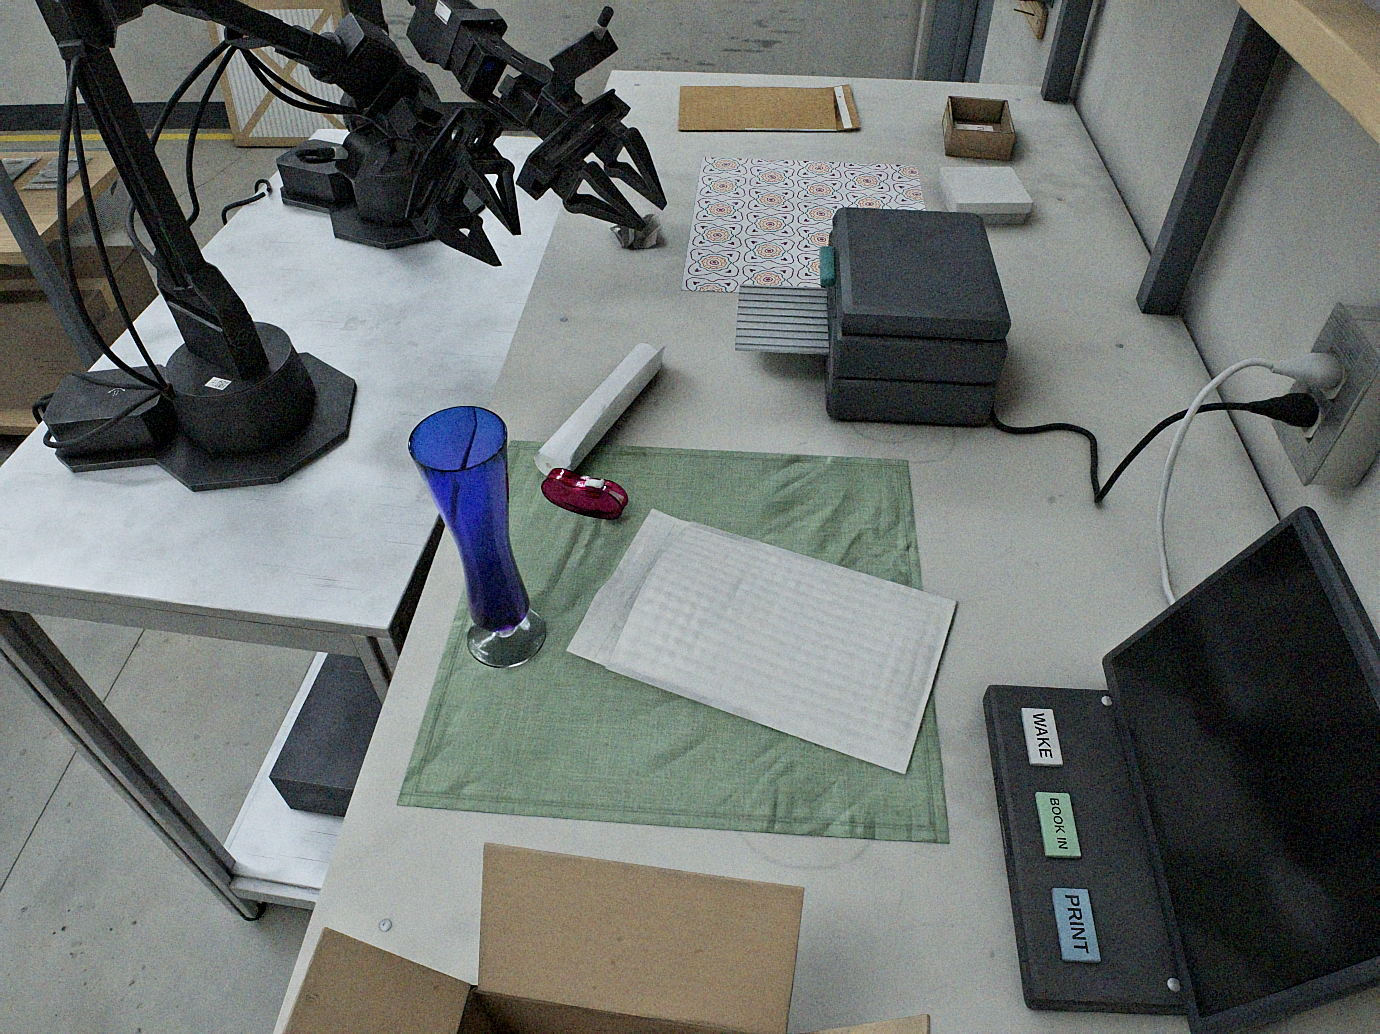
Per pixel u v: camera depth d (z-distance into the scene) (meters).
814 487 0.845
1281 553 0.557
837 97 1.434
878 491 0.841
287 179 1.283
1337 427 0.678
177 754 1.657
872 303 0.822
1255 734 0.532
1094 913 0.560
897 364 0.847
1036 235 1.155
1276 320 0.848
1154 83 1.142
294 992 0.548
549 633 0.733
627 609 0.745
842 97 1.433
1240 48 0.827
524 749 0.663
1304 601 0.531
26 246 1.766
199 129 3.480
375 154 0.873
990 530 0.810
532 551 0.792
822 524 0.813
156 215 0.781
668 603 0.727
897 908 0.585
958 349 0.831
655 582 0.737
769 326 0.924
